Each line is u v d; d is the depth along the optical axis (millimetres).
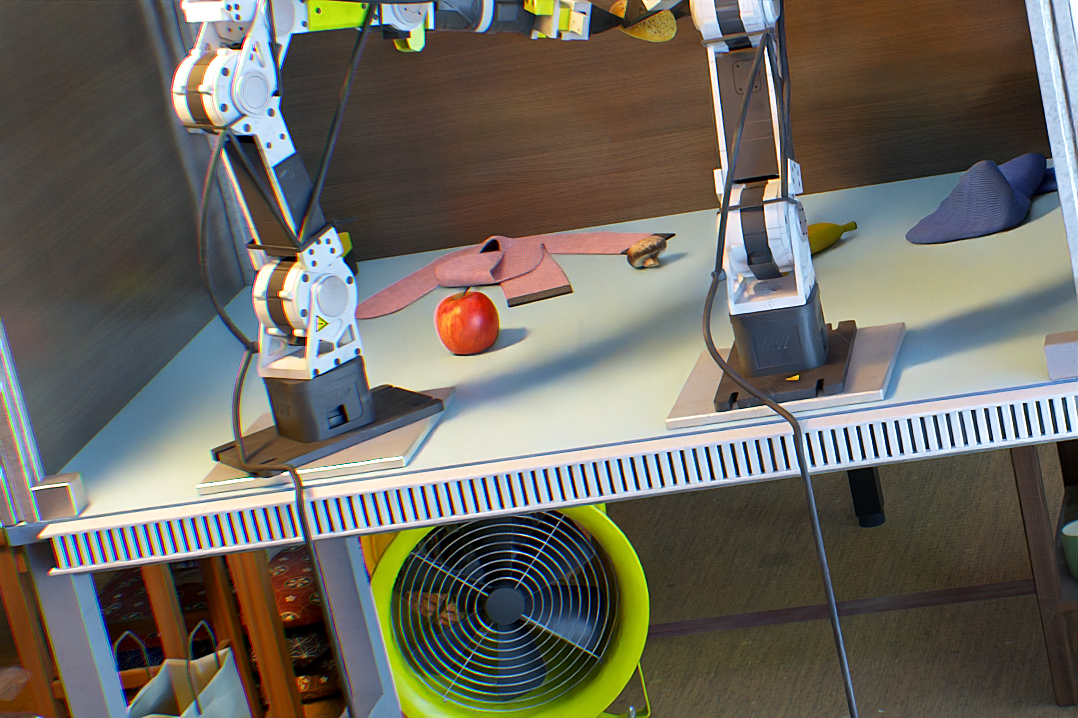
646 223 3926
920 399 3079
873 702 4368
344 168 3966
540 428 3208
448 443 3216
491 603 4299
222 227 3936
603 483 3104
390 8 3289
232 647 4635
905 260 3557
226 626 4635
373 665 4115
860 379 3135
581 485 3107
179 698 4296
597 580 4543
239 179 3200
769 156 3177
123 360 3576
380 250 3995
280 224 3160
